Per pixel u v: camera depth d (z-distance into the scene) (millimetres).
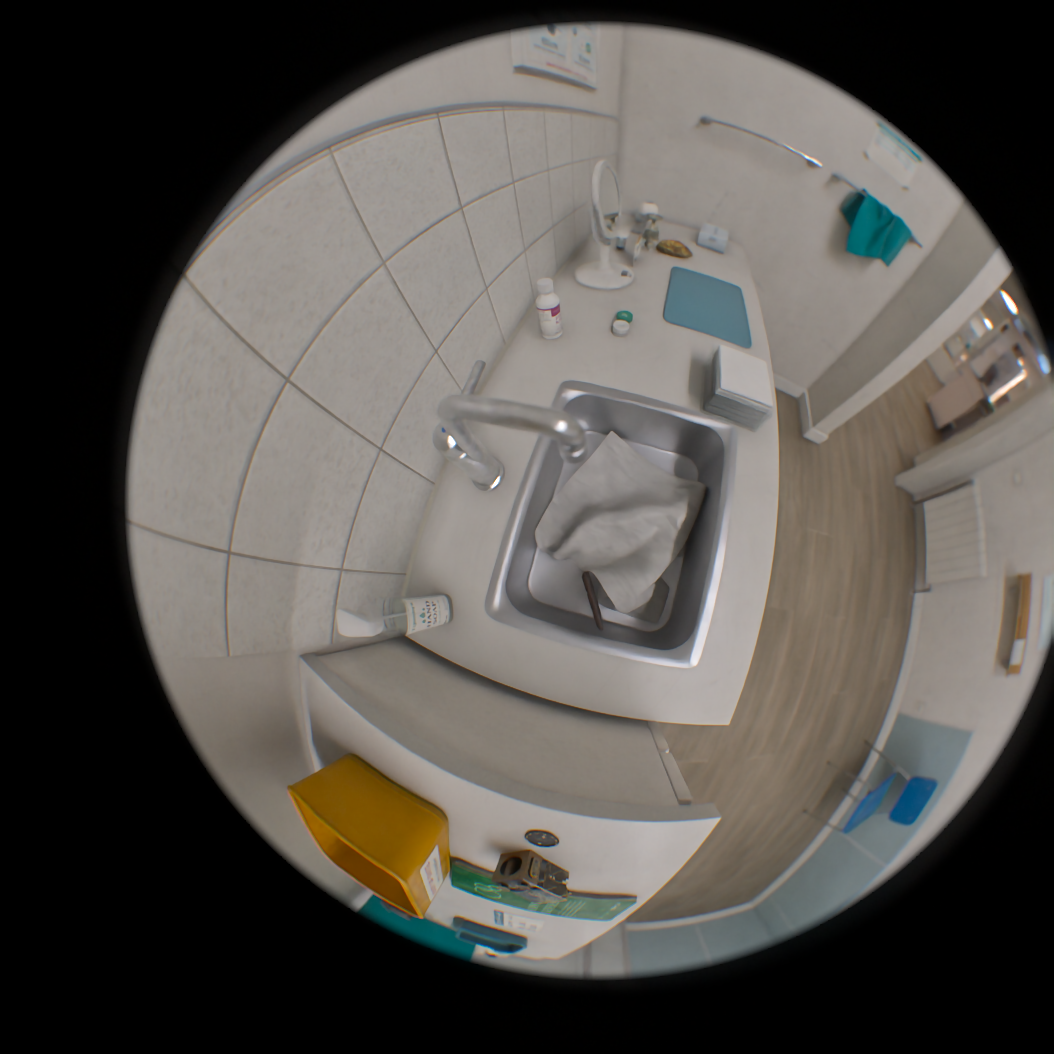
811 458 1255
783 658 977
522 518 369
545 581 469
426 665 290
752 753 833
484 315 350
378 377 208
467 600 338
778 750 822
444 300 252
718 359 384
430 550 355
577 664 321
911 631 919
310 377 124
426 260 187
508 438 403
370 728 124
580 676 316
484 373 421
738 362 371
